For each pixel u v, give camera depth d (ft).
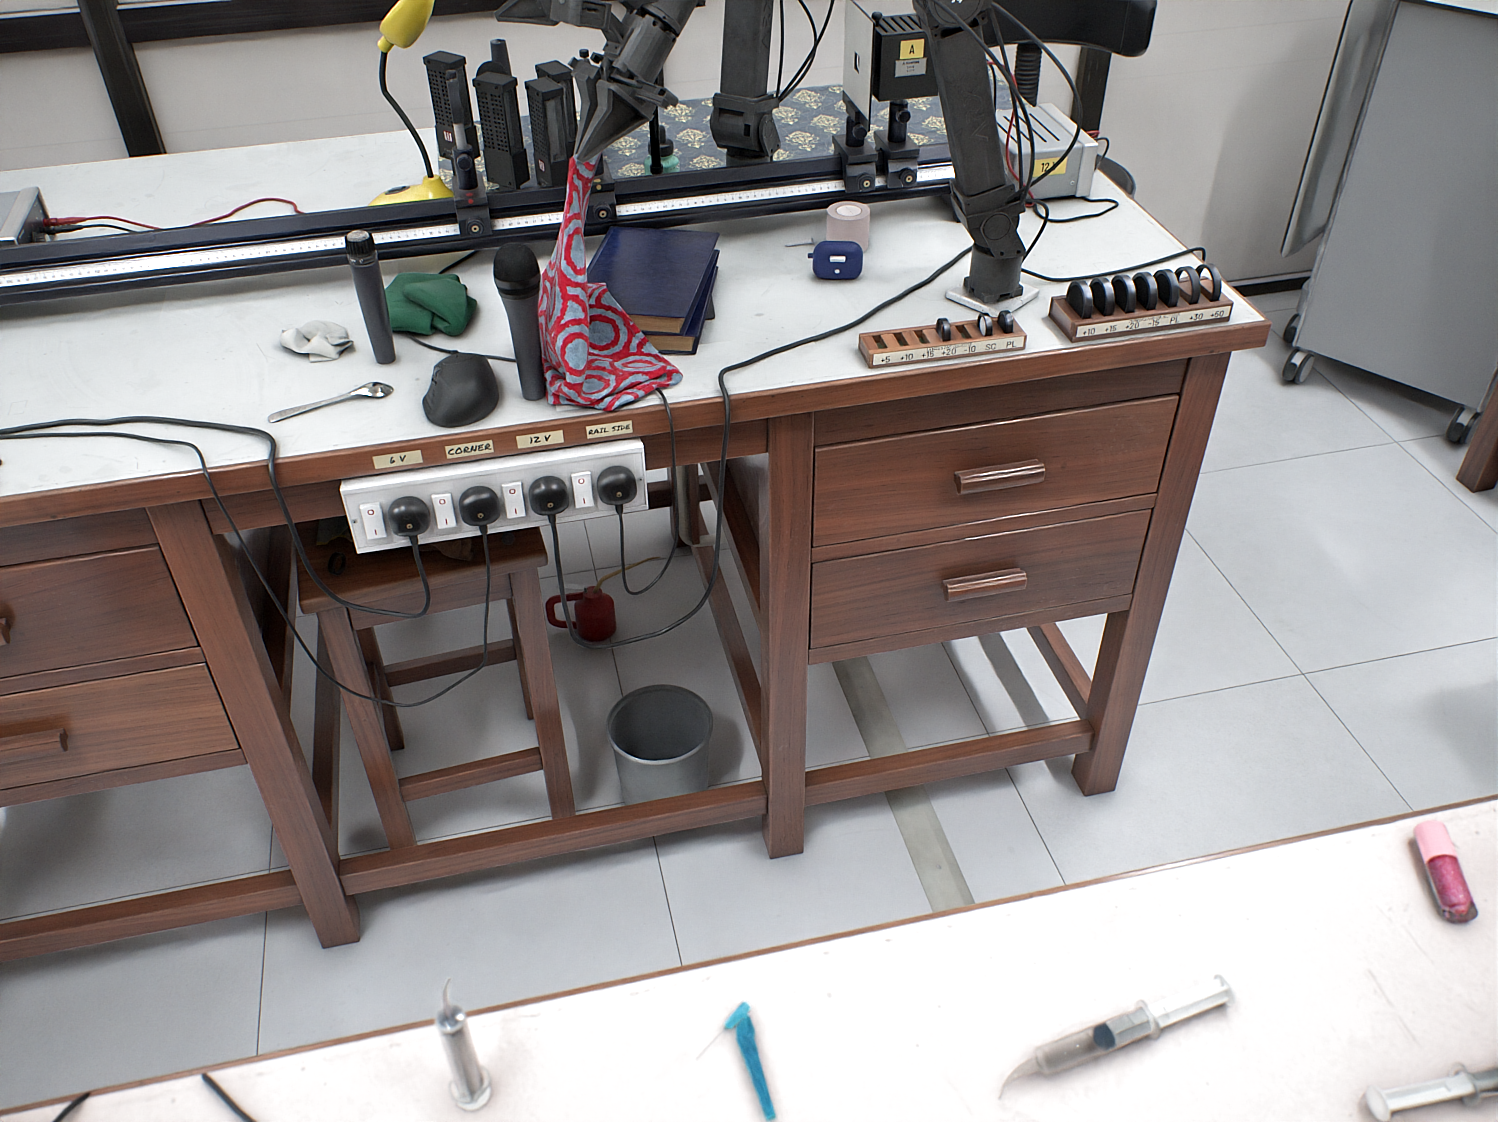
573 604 8.077
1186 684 7.433
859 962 2.812
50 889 6.480
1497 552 8.292
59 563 4.502
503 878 6.478
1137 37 7.840
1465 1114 2.524
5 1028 5.890
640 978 2.794
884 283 5.227
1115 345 4.830
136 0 7.743
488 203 5.275
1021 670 7.548
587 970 6.063
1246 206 10.481
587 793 6.893
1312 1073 2.595
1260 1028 2.673
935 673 7.542
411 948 6.174
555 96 5.327
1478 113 8.140
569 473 4.583
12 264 4.994
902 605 5.583
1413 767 6.920
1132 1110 2.543
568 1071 2.630
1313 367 10.077
